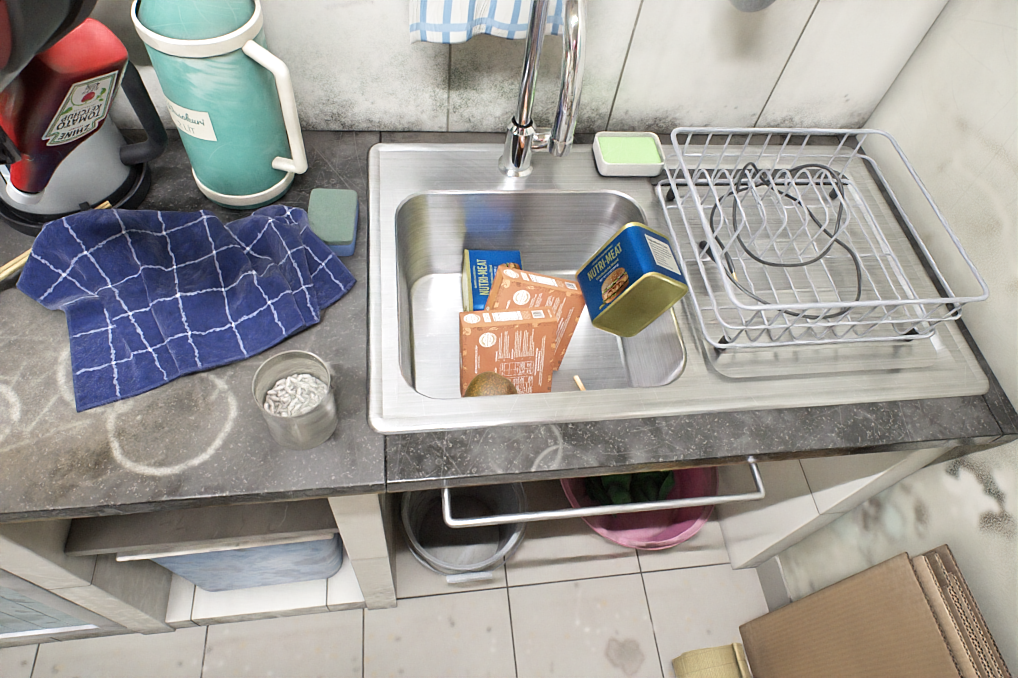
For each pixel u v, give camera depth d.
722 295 0.888
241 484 0.670
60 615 1.105
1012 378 0.844
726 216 0.970
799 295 0.905
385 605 1.328
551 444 0.735
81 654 1.251
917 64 0.979
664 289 0.828
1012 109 0.830
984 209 0.875
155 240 0.780
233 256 0.786
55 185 0.761
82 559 0.939
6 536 0.767
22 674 1.222
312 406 0.689
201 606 1.257
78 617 1.103
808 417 0.794
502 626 1.365
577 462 0.726
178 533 0.919
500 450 0.723
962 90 0.902
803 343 0.828
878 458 1.003
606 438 0.747
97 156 0.779
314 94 0.913
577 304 0.913
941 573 0.905
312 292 0.785
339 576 1.315
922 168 0.977
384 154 0.952
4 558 0.819
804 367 0.839
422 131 0.990
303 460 0.691
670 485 1.510
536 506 1.514
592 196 0.970
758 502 1.359
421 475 0.697
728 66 0.961
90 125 0.578
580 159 0.995
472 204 0.951
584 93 0.969
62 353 0.726
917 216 0.990
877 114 1.065
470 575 1.212
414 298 1.028
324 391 0.700
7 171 0.737
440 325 1.006
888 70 1.004
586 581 1.435
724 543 1.518
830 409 0.804
